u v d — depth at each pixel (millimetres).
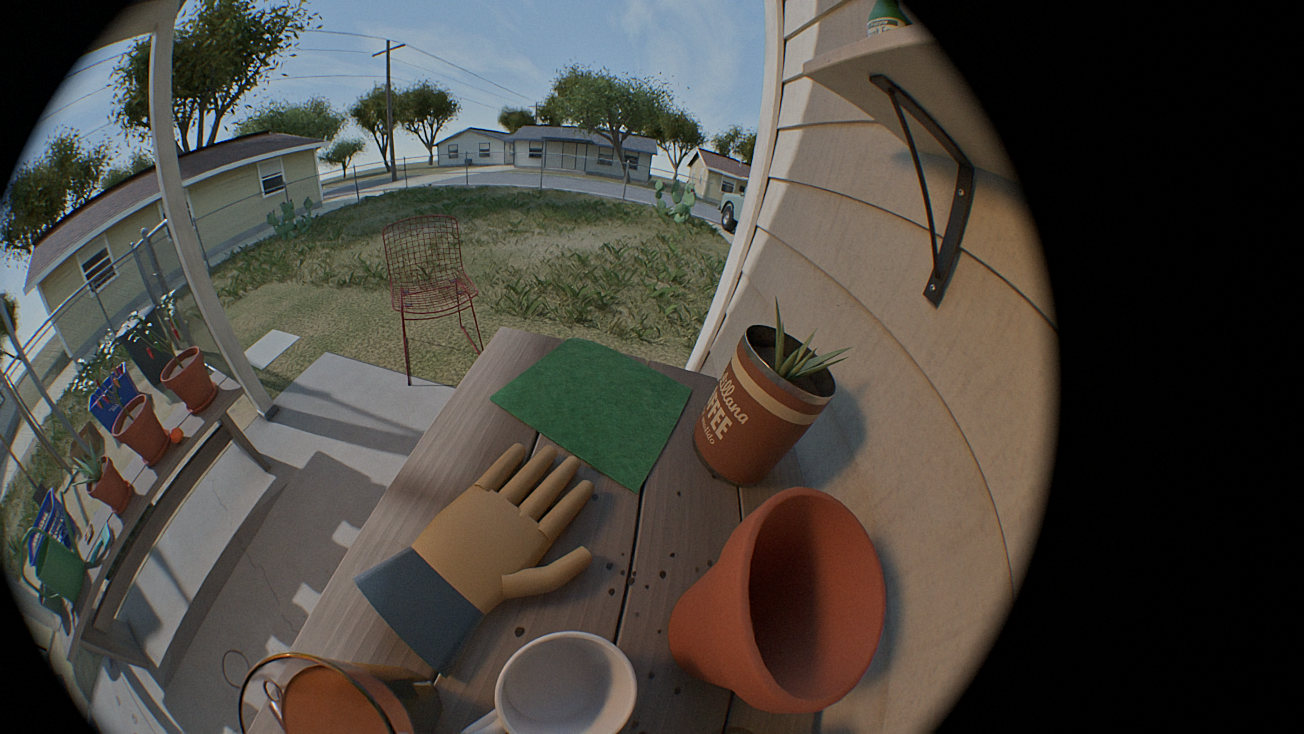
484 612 210
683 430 378
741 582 113
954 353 81
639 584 236
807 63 92
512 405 404
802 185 377
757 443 261
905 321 159
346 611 205
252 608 679
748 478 292
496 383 439
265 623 654
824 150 267
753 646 85
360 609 209
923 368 129
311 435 1335
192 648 436
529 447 358
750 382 252
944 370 96
